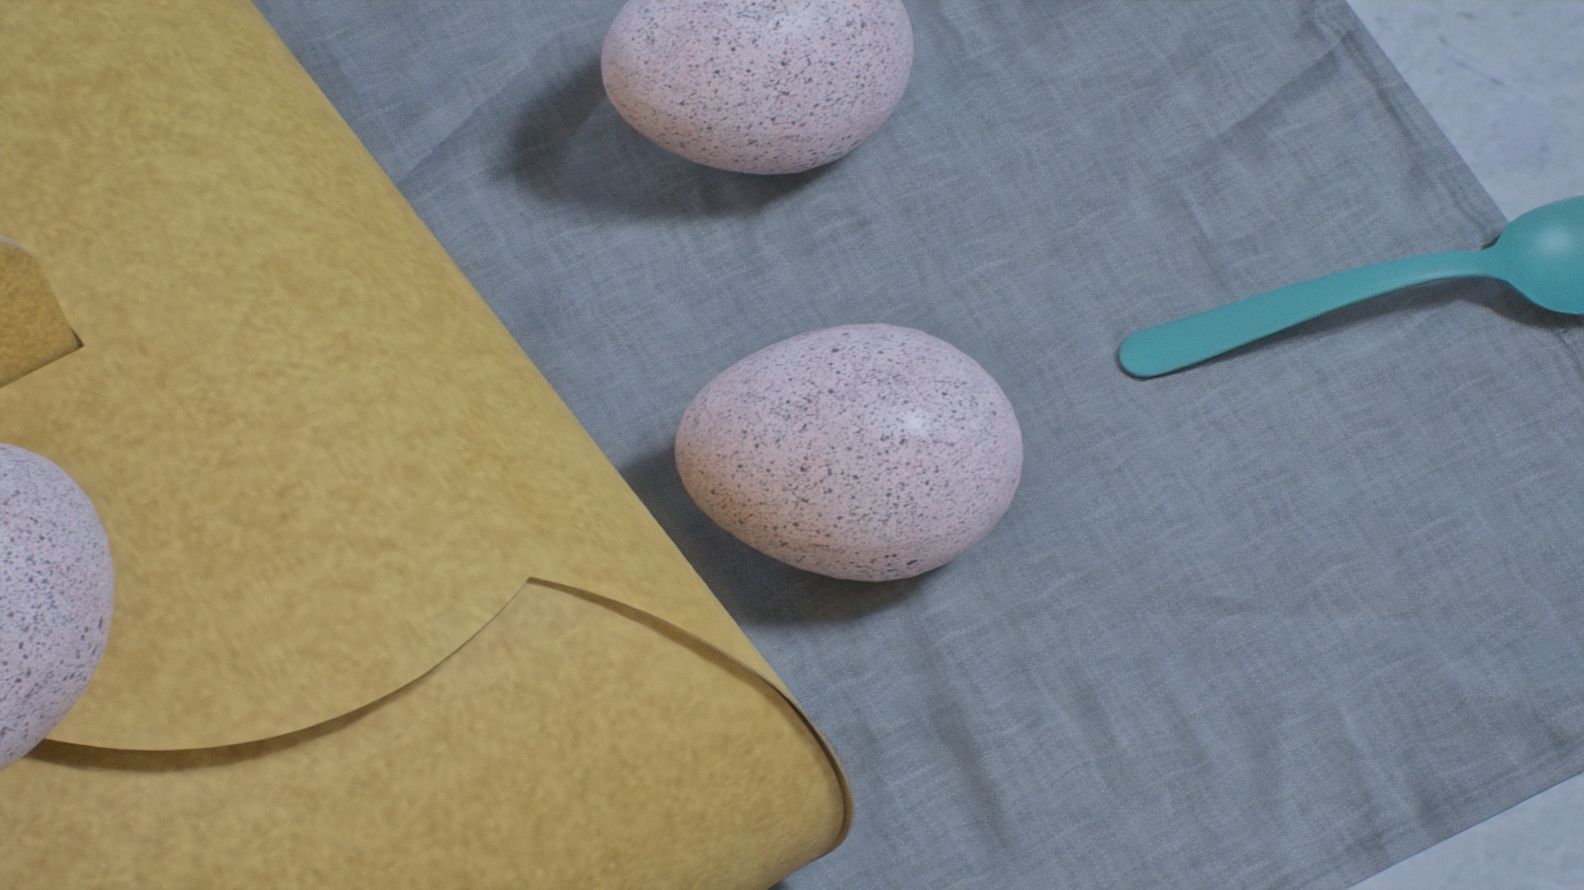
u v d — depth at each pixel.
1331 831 0.943
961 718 0.959
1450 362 1.004
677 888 0.881
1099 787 0.949
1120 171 1.033
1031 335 1.009
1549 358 1.004
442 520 0.852
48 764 0.825
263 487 0.850
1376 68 1.047
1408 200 1.027
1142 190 1.030
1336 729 0.956
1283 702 0.959
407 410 0.868
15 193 0.885
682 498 0.989
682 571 0.876
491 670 0.847
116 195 0.888
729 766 0.870
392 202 0.923
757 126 0.990
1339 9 1.056
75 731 0.820
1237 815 0.945
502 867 0.852
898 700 0.961
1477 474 0.988
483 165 1.037
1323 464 0.990
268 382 0.864
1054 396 1.001
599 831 0.860
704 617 0.865
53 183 0.887
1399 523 0.982
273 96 0.927
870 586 0.976
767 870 0.901
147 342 0.866
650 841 0.867
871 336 0.946
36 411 0.855
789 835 0.893
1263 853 0.940
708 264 1.021
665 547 0.879
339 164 0.920
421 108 1.045
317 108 0.935
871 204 1.029
